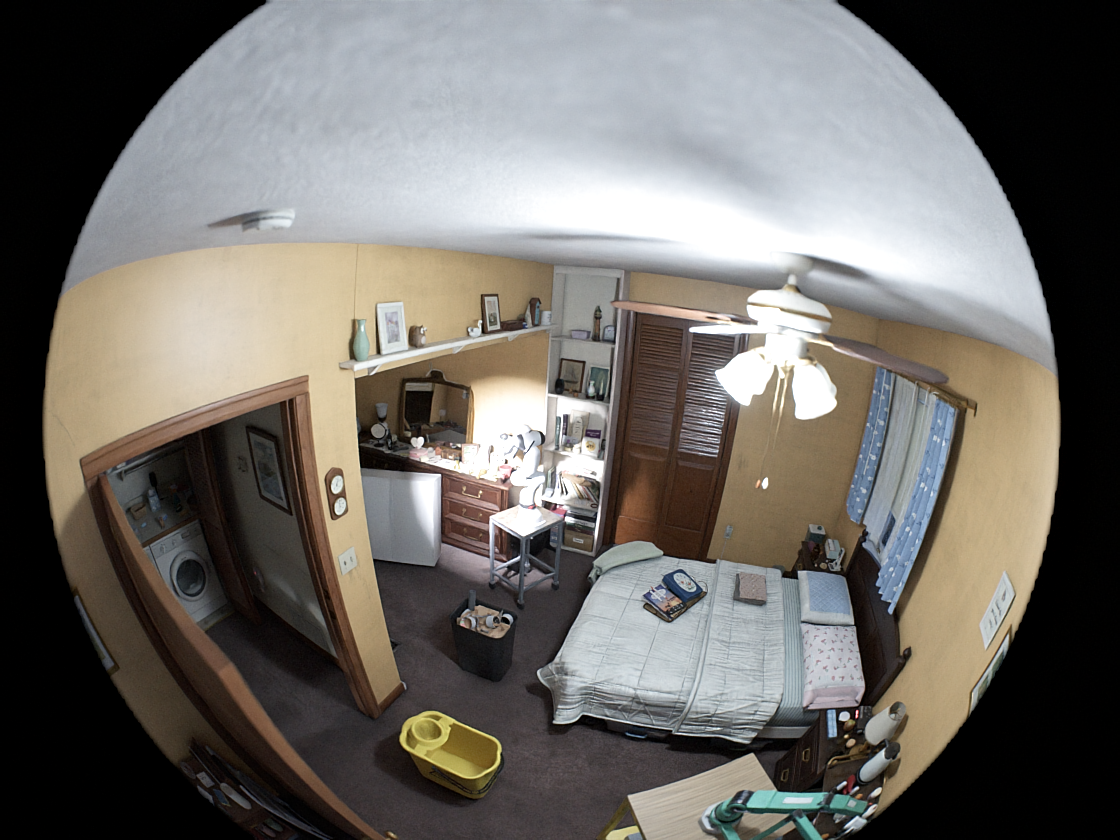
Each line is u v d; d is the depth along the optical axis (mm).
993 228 170
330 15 111
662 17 145
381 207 852
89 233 175
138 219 332
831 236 646
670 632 2378
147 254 648
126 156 98
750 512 3805
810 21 87
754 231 827
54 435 352
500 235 1521
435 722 1770
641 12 144
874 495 2507
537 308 3341
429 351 2135
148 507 2248
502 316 2988
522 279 3160
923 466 1616
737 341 3515
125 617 634
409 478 3748
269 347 1331
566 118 355
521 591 3345
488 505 3945
